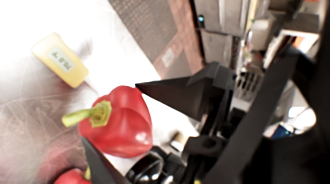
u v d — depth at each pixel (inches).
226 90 3.33
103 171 2.45
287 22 55.34
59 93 6.14
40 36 4.64
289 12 57.75
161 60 69.12
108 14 6.67
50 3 4.46
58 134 6.74
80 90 7.07
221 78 3.54
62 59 5.20
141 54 9.92
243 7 49.59
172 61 77.77
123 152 4.07
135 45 9.12
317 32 45.82
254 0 48.83
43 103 5.62
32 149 5.75
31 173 6.00
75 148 7.99
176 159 13.46
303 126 57.46
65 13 5.04
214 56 93.05
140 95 4.74
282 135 56.15
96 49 6.97
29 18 4.12
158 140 18.15
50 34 4.52
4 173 4.93
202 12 66.96
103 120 4.13
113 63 8.26
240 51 68.95
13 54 4.12
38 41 4.36
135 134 3.97
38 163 6.20
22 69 4.52
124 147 3.82
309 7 51.61
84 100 7.49
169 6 57.62
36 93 5.24
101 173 2.42
